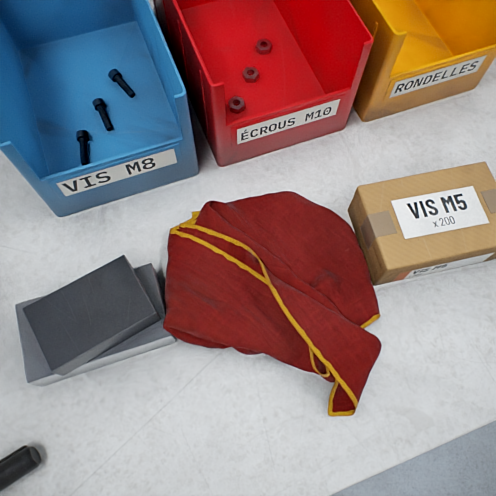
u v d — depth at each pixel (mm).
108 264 386
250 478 376
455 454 1179
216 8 576
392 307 436
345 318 420
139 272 411
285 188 483
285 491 373
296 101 523
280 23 569
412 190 428
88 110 509
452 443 1189
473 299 441
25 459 360
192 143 433
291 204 458
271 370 410
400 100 502
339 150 503
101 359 382
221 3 579
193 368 409
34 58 536
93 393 398
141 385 402
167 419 392
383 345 422
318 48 506
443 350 422
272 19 571
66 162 483
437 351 421
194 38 555
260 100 522
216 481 375
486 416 400
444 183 432
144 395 399
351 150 504
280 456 383
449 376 413
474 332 429
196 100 477
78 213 465
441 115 526
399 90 481
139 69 534
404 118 523
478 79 524
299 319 399
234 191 480
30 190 473
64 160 484
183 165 459
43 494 368
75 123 502
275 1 579
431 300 440
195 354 414
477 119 525
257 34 561
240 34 560
